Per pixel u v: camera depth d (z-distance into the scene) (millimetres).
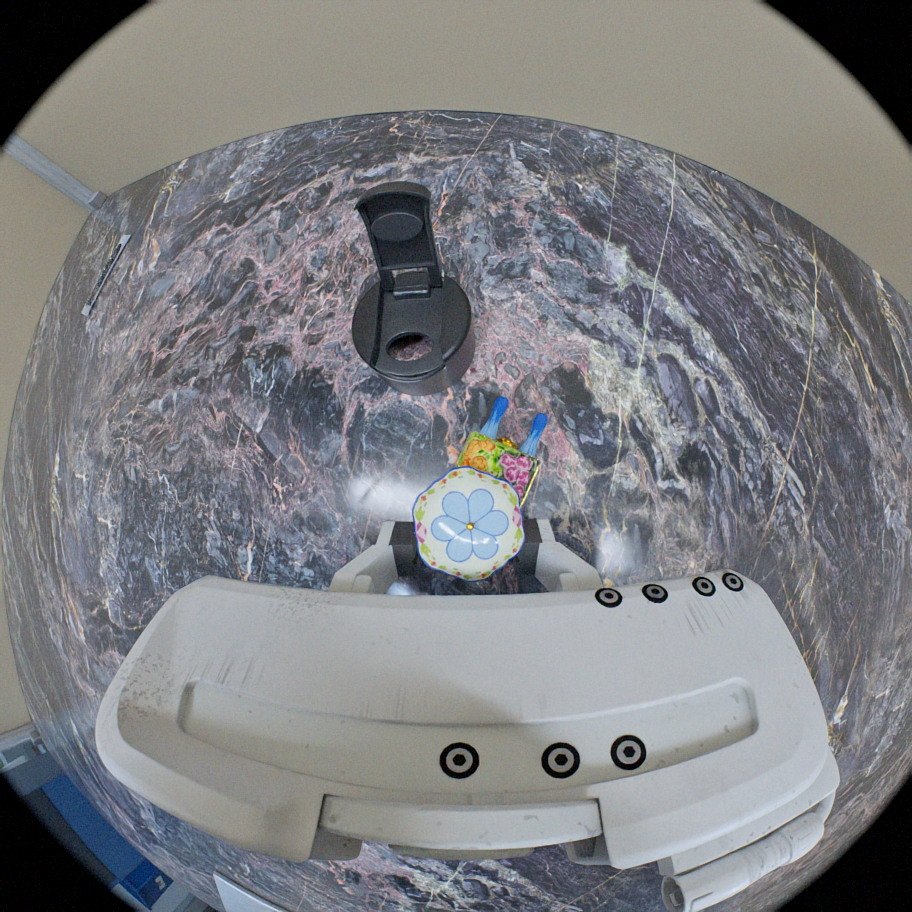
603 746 51
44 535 249
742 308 182
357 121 239
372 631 80
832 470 162
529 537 124
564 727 57
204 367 224
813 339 172
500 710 60
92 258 290
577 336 194
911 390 148
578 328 194
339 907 162
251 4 87
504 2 104
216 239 241
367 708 61
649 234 194
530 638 76
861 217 127
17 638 262
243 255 232
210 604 83
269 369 215
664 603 80
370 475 200
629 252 195
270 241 230
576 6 94
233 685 62
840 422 164
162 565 214
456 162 217
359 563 113
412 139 226
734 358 180
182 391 225
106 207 311
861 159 81
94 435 241
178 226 255
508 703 62
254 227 235
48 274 294
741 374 179
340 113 237
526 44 140
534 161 210
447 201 213
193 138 245
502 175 211
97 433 240
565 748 52
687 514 177
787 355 175
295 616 83
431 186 217
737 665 58
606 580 179
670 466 180
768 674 52
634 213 197
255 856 179
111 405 240
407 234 137
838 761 121
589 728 56
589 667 67
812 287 174
